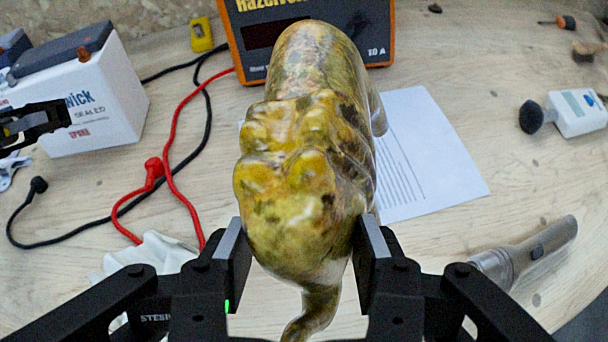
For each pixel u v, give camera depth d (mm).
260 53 405
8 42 552
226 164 379
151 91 530
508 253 162
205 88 490
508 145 254
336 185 102
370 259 88
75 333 72
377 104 169
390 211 272
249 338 67
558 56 280
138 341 93
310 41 140
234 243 111
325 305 129
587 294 100
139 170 417
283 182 106
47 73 393
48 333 71
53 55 389
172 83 527
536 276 160
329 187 99
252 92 450
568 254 144
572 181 179
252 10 364
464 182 256
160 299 93
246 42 395
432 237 240
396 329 51
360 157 118
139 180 405
